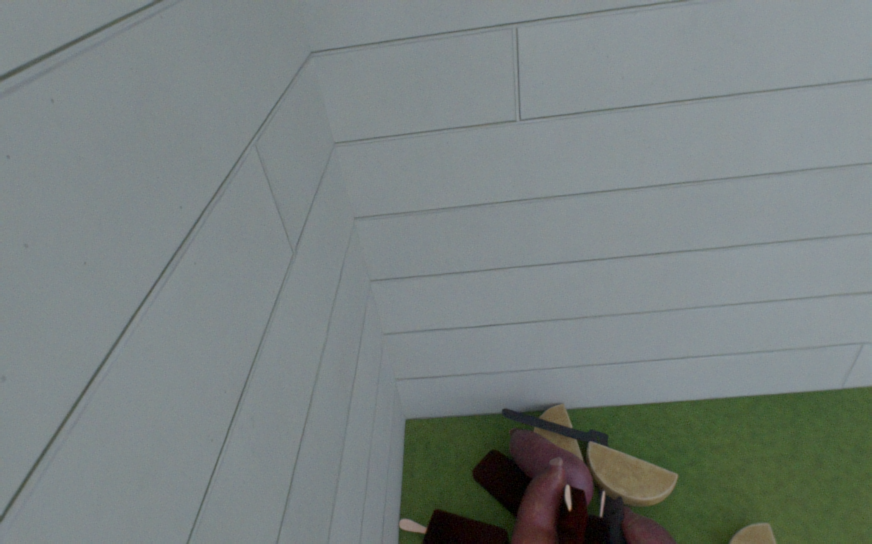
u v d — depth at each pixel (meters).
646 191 0.691
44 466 0.190
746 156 0.656
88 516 0.208
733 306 0.802
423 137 0.658
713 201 0.696
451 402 0.960
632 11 0.563
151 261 0.267
